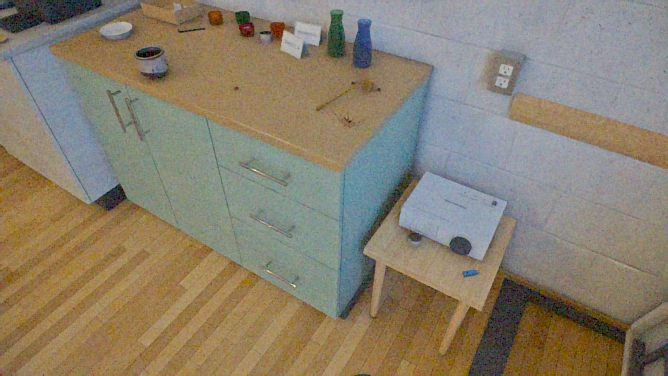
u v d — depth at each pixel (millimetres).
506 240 1361
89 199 1949
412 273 1275
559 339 1595
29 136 1821
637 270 1367
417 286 1770
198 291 1745
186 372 1497
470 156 1460
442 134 1469
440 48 1279
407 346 1576
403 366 1520
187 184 1520
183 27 1530
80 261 1850
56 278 1782
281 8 1514
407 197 1504
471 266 1285
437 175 1595
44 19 1550
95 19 1637
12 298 1707
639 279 1383
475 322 1649
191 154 1366
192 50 1391
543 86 1179
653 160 1119
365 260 1563
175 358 1535
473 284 1238
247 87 1215
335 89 1209
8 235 1954
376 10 1318
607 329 1439
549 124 1217
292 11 1496
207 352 1553
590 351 1559
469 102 1337
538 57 1139
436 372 1504
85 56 1361
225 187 1376
